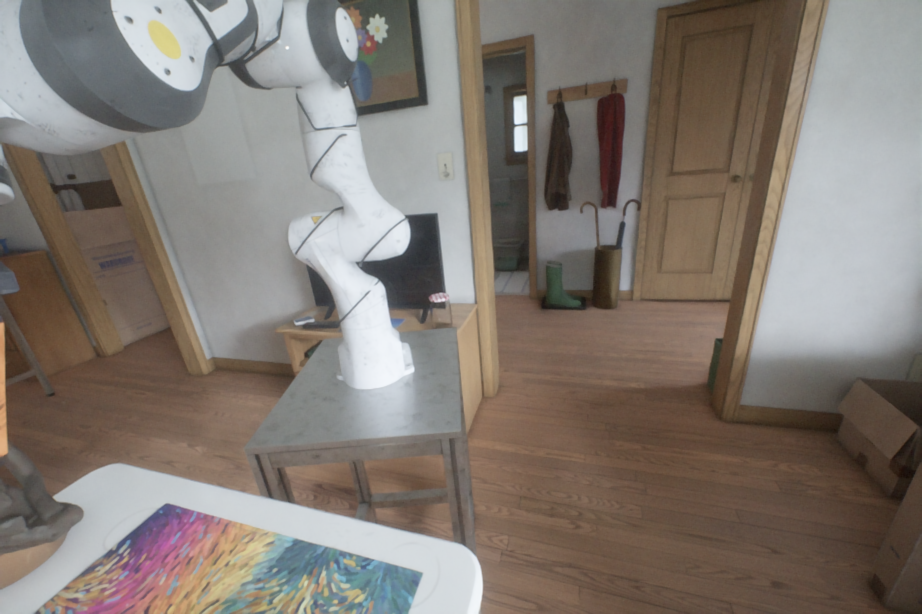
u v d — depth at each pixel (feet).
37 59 0.781
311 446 2.231
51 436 6.904
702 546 3.905
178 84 0.897
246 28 1.241
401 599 1.424
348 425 2.345
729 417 5.576
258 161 6.486
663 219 9.595
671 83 8.506
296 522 1.797
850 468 4.634
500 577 3.802
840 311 4.693
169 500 2.003
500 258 15.125
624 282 10.427
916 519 2.981
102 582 1.600
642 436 5.486
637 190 9.499
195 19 1.001
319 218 2.405
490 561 3.965
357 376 2.722
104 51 0.778
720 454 5.034
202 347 8.619
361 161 2.342
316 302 6.320
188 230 7.596
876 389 4.714
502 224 16.153
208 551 1.691
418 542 1.641
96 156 12.979
